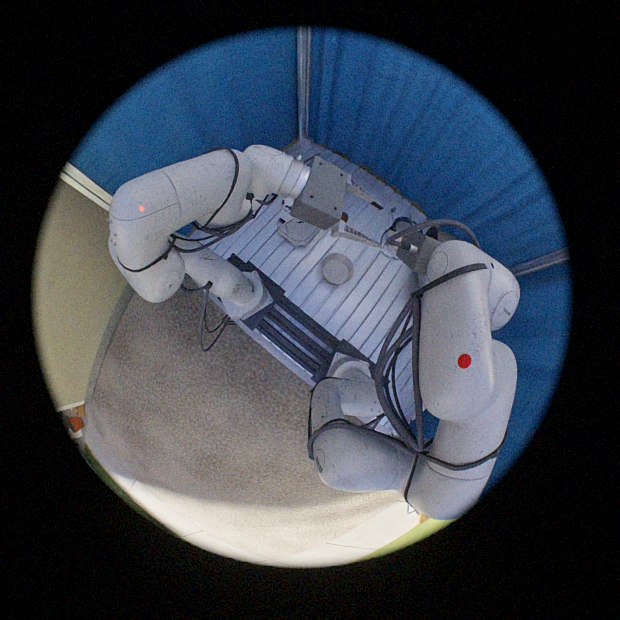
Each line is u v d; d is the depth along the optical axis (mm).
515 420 204
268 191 299
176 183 138
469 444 81
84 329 936
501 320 117
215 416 1268
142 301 1400
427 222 175
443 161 459
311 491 1149
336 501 1118
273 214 738
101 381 1258
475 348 93
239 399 1296
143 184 112
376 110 449
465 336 101
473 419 90
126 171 298
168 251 177
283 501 1121
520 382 265
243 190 227
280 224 559
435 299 141
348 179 337
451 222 156
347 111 538
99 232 754
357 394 336
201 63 184
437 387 109
